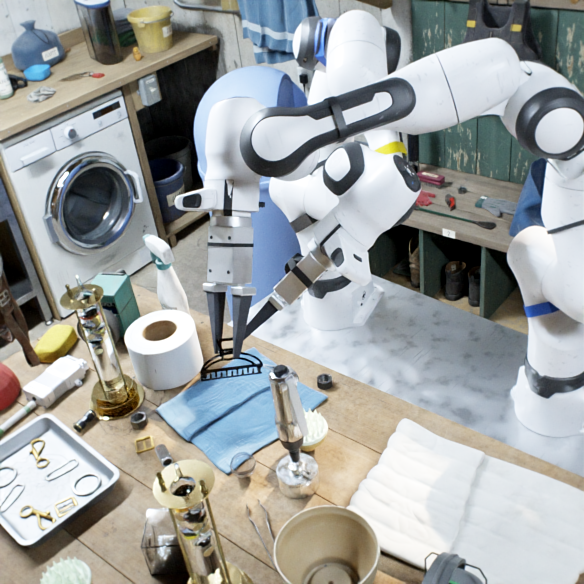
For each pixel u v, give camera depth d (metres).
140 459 1.483
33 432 1.559
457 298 2.978
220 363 1.698
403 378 1.647
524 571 1.176
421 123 1.100
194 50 3.431
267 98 2.465
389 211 1.157
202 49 3.467
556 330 1.357
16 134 2.908
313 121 1.059
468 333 1.747
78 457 1.501
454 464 1.349
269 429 1.502
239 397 1.580
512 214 2.710
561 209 1.210
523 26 2.452
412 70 1.090
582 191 1.177
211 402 1.579
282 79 2.545
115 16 3.509
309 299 1.813
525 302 1.375
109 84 3.123
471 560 1.199
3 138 2.822
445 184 2.967
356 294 1.813
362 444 1.448
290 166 1.070
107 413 1.596
